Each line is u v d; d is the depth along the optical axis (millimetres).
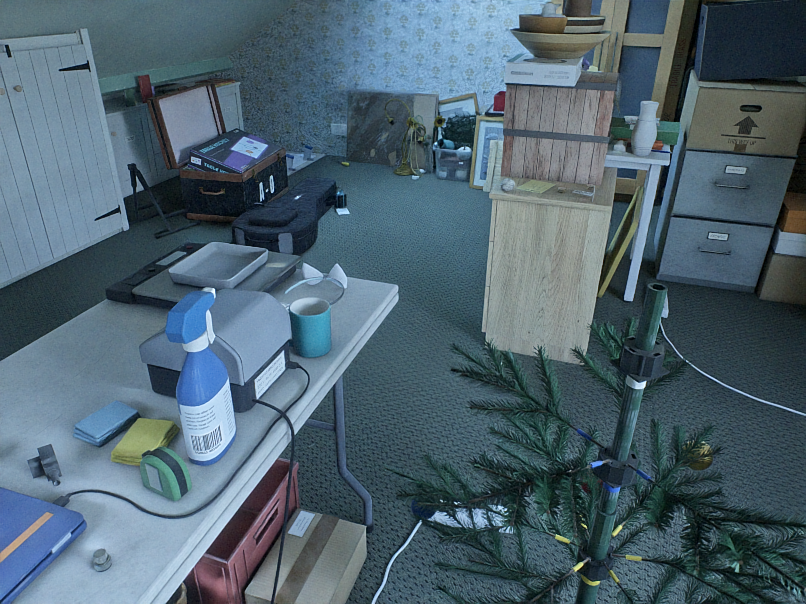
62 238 3373
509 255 2413
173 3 3661
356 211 4183
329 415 2213
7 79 2923
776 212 2907
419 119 5011
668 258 3169
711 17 2793
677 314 2916
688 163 2939
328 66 5178
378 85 5109
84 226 3503
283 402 1063
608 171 2596
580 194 2309
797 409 2269
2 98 2915
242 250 1496
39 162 3160
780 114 2704
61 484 886
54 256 3342
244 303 1068
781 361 2559
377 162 5253
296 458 2011
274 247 3451
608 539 992
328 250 3572
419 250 3584
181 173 3856
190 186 3889
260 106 5552
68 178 3346
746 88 2717
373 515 1799
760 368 2510
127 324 1298
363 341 1306
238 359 973
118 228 3783
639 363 821
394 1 4773
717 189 2948
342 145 5456
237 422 1013
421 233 3827
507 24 4581
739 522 736
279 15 5123
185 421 881
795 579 650
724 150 2842
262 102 5528
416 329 2767
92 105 3419
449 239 3742
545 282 2413
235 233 3514
